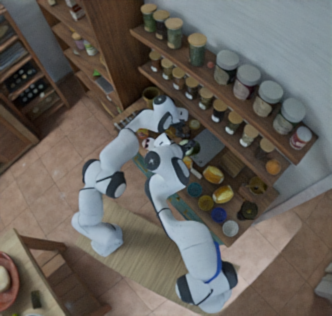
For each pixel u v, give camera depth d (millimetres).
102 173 971
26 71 2201
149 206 2234
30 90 2428
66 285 1818
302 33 565
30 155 2584
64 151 2554
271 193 1302
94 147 2534
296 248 1927
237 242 2023
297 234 1976
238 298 1826
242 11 684
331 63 551
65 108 2788
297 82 710
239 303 1806
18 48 1918
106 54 1188
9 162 2517
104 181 957
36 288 1241
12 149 2404
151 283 1338
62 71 2841
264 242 1992
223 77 853
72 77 2985
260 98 759
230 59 798
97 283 1991
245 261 1948
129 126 1127
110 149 961
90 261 2077
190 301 700
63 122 2709
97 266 2054
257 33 706
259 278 1871
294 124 718
